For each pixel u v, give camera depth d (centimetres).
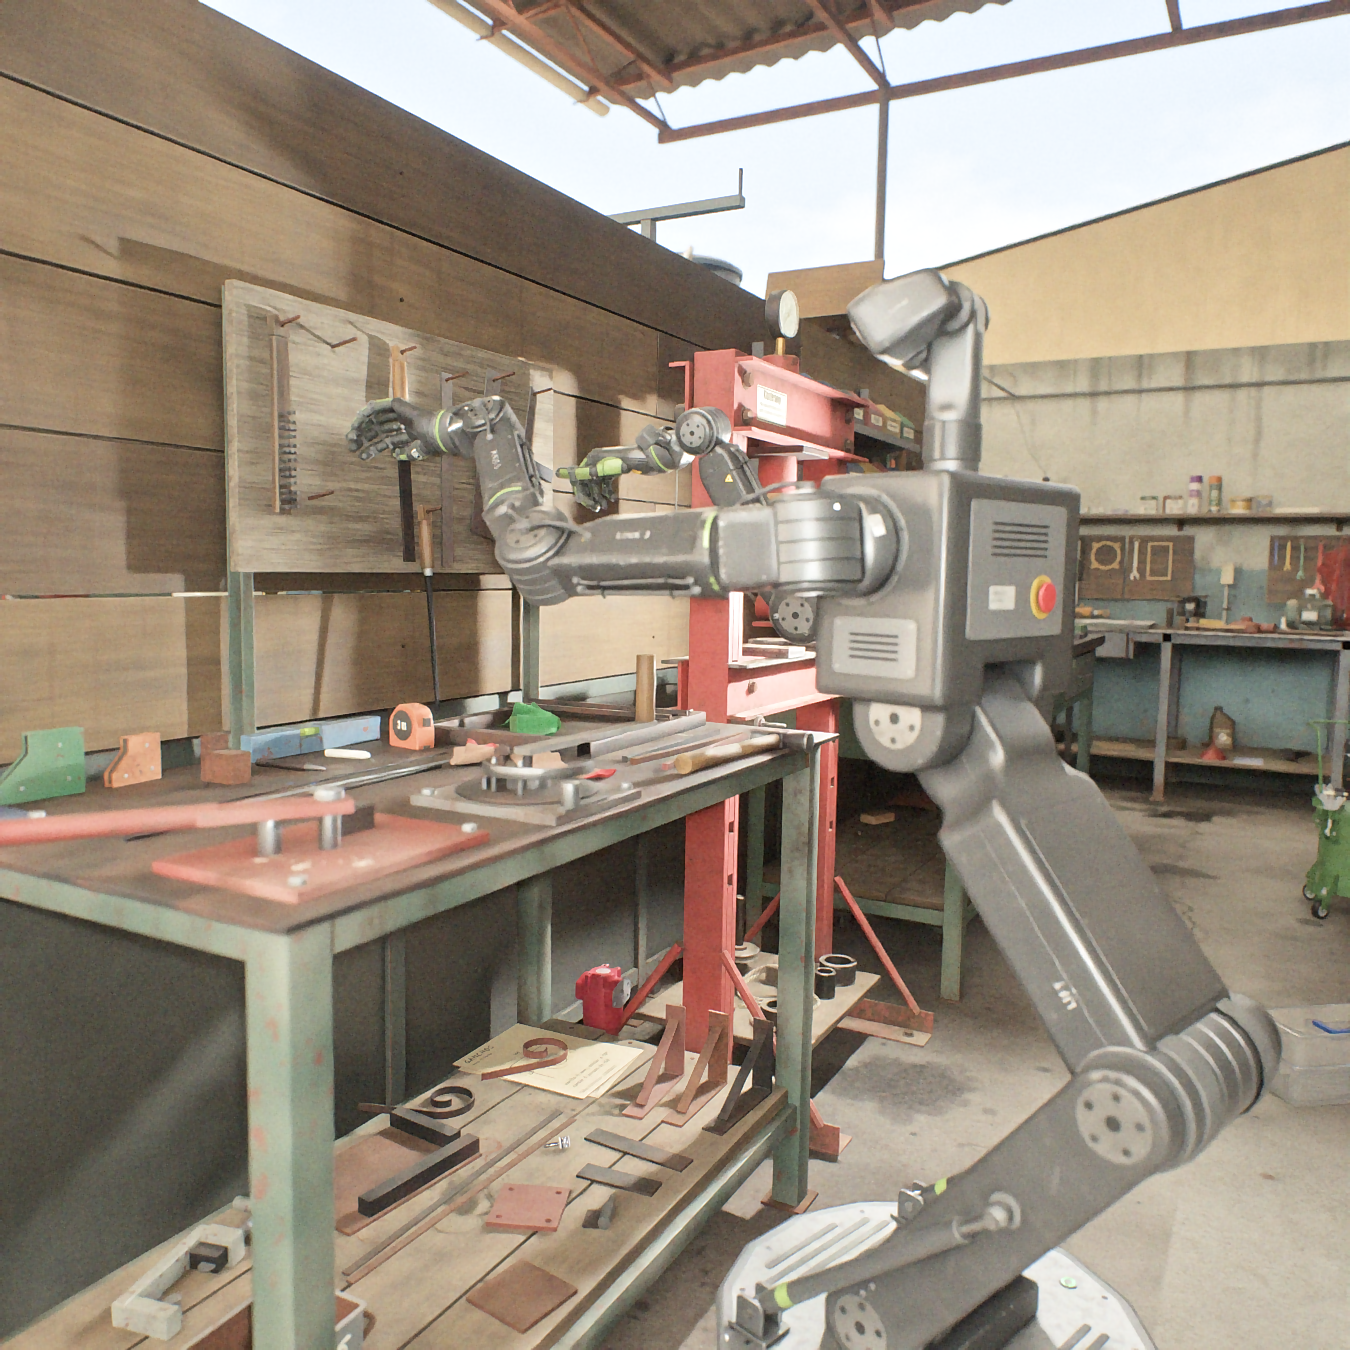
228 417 155.9
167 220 150.6
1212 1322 171.8
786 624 157.4
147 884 99.4
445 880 110.2
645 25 692.8
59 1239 148.8
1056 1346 129.2
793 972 196.9
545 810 126.5
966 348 121.9
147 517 150.6
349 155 178.2
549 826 124.0
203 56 153.9
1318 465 582.2
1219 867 440.0
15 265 133.3
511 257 215.8
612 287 247.7
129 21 144.1
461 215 202.4
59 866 104.7
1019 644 121.7
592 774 153.0
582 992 232.6
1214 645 611.8
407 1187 162.2
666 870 292.2
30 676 137.9
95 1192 153.0
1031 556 121.7
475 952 223.6
